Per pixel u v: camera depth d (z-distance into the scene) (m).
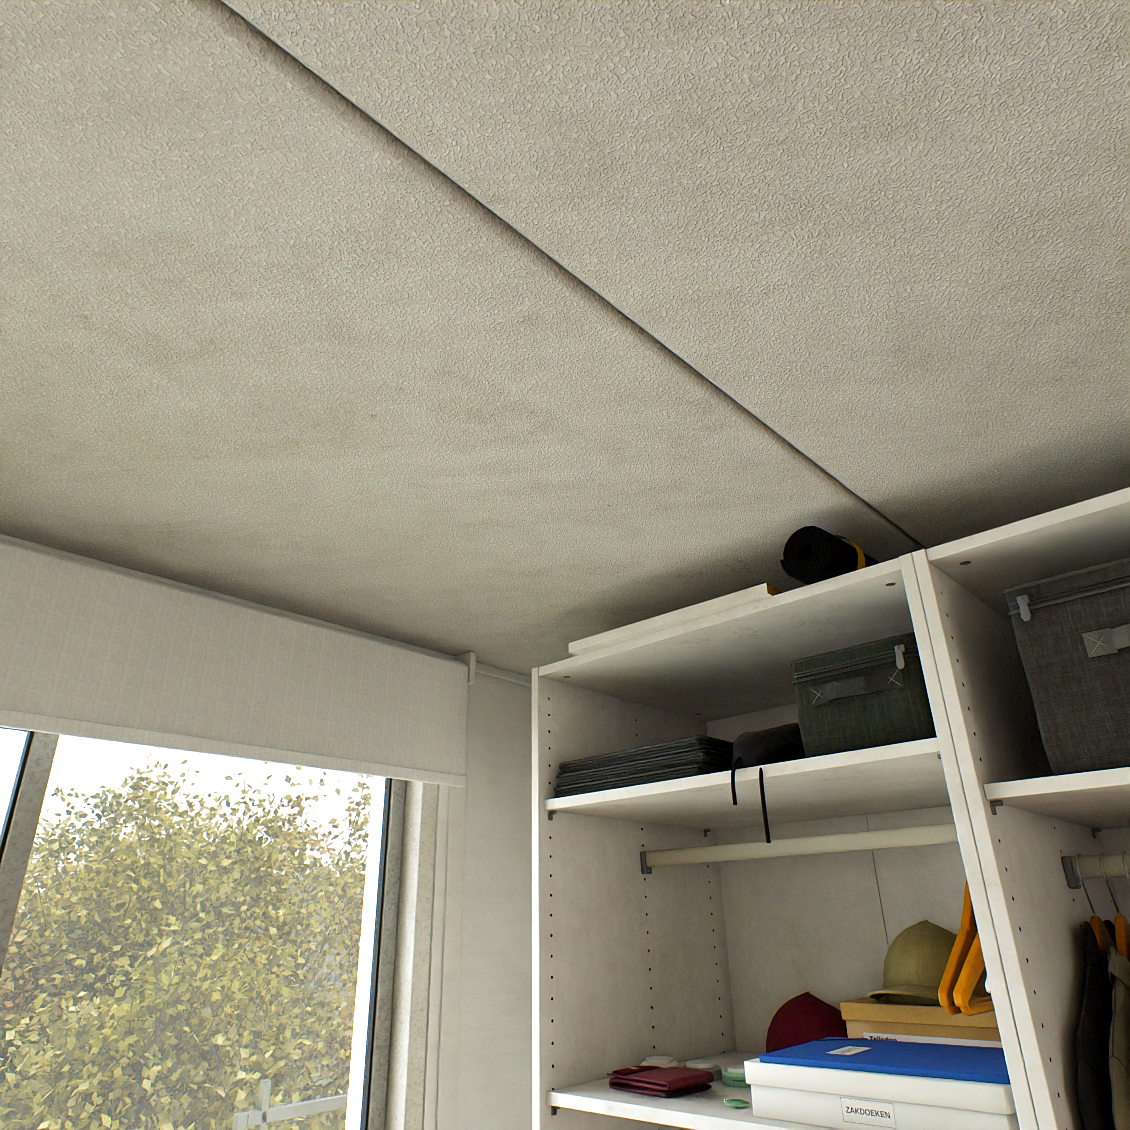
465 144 0.637
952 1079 0.947
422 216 0.701
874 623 1.316
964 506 1.214
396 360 0.877
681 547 1.326
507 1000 1.669
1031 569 1.125
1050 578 0.997
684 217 0.708
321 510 1.185
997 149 0.651
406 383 0.914
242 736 1.350
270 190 0.673
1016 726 1.166
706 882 1.746
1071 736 0.932
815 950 1.601
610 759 1.419
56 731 1.148
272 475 1.092
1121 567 0.950
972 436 1.038
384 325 0.826
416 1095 1.466
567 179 0.669
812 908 1.629
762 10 0.548
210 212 0.693
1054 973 0.961
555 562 1.371
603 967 1.448
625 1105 1.175
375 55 0.571
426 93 0.598
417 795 1.681
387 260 0.746
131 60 0.571
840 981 1.551
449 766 1.648
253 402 0.941
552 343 0.857
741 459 1.079
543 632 1.694
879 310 0.820
